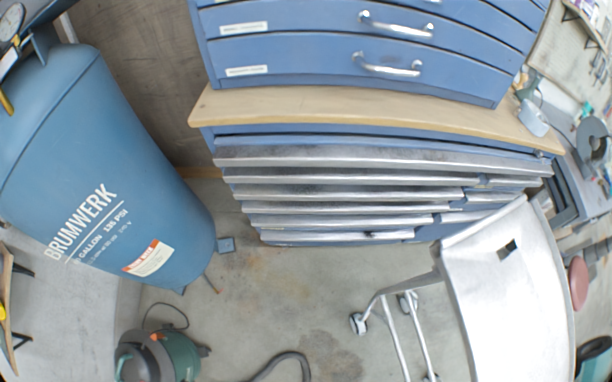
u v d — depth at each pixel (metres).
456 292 0.231
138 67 0.650
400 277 1.091
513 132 0.353
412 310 0.763
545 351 0.145
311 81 0.385
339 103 0.363
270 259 1.157
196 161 1.247
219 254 1.164
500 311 0.219
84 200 0.292
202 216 0.850
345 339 0.929
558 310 0.182
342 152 0.395
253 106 0.360
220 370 0.817
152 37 0.553
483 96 0.343
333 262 1.149
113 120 0.346
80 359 0.373
